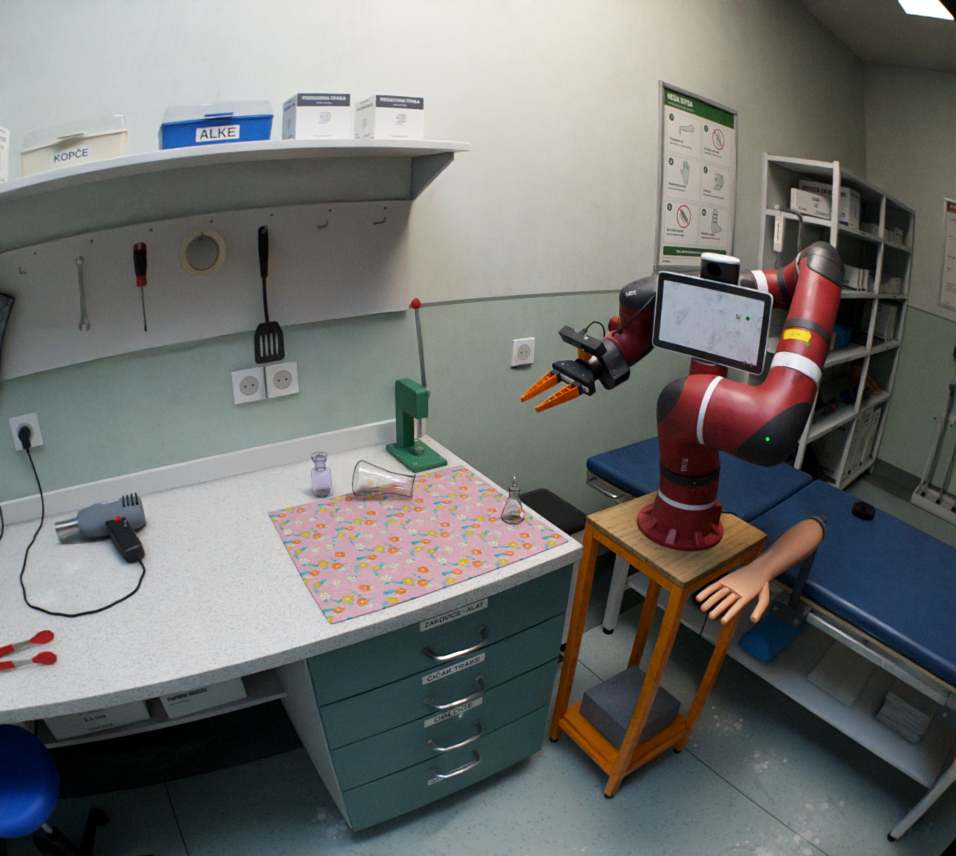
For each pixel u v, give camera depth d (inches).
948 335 106.10
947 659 35.85
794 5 80.44
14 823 23.63
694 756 59.58
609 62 63.65
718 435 39.21
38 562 39.06
